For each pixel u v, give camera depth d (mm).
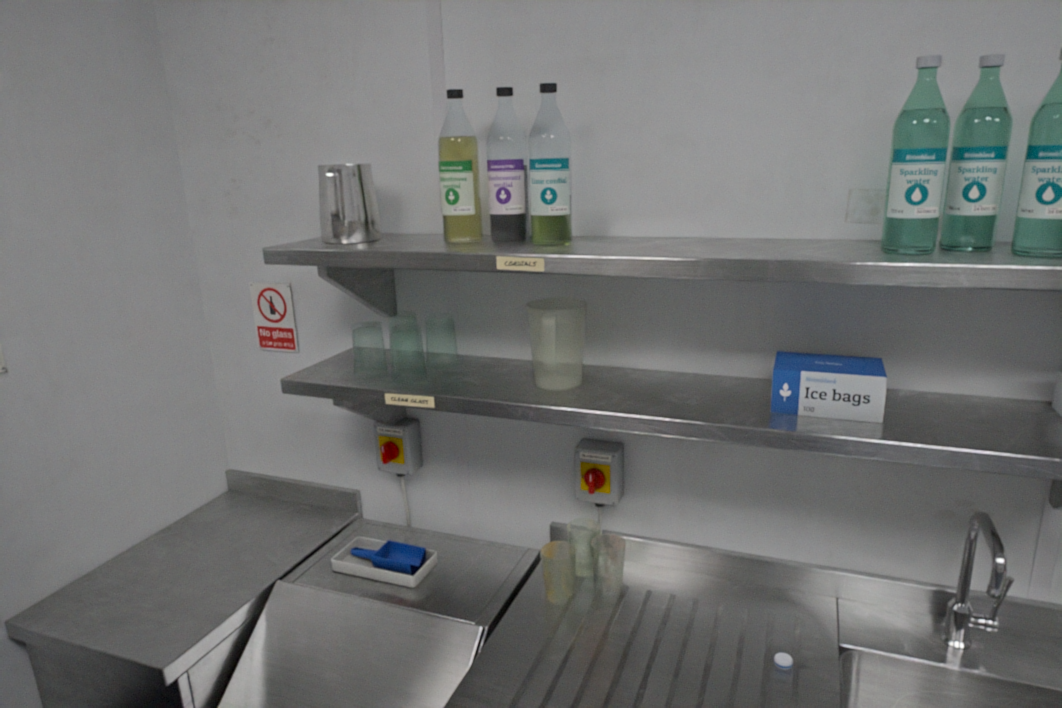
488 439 1708
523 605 1486
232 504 1961
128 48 1661
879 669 1323
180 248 1839
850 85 1242
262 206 1761
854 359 1262
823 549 1485
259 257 1807
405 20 1500
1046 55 1134
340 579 1597
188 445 1908
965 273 1011
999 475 1325
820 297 1353
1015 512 1333
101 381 1658
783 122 1295
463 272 1611
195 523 1864
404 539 1755
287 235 1758
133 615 1492
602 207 1457
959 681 1275
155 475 1817
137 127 1698
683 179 1385
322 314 1785
